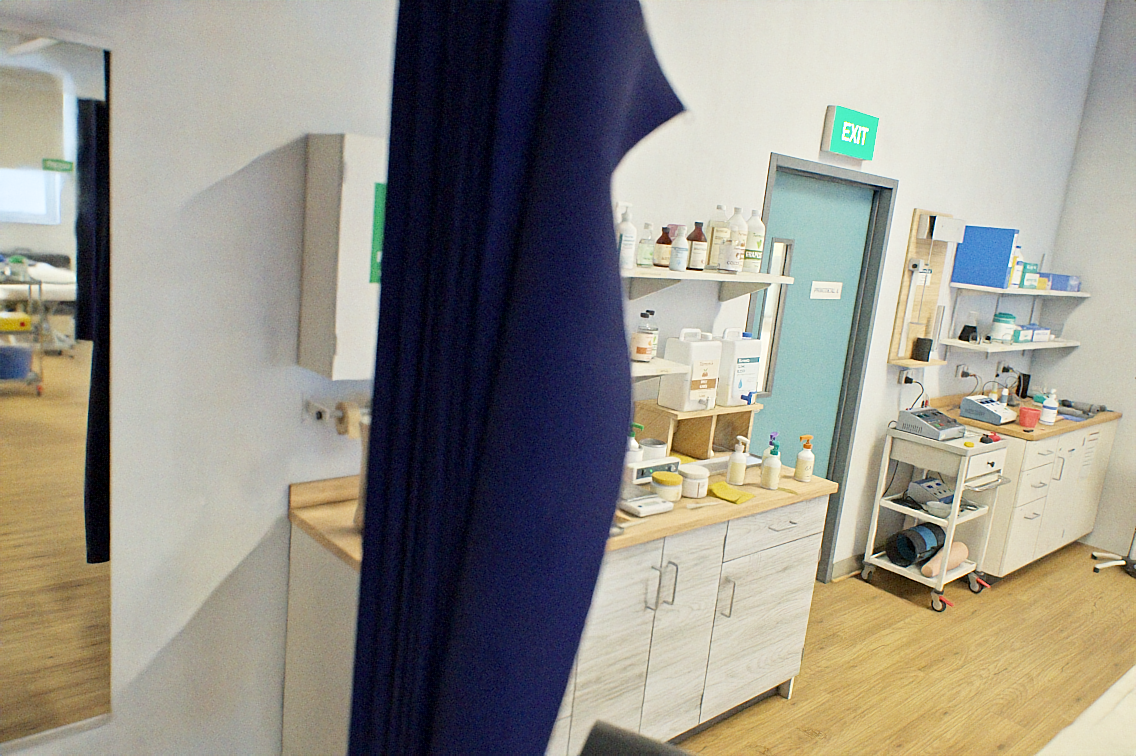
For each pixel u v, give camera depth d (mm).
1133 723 2077
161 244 1990
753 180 3406
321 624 2235
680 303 3268
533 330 1264
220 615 2283
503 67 1246
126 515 2066
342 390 2384
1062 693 3626
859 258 4232
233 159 2058
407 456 1561
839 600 4331
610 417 1323
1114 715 2102
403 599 1569
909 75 4021
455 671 1362
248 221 2113
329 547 2170
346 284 2101
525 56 1250
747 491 2940
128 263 1952
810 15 3427
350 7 2170
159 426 2074
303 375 2296
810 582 3228
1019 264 4860
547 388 1270
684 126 3077
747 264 3293
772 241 3716
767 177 3459
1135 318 5362
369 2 2201
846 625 4055
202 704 2302
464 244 1366
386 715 1671
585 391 1286
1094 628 4320
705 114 3138
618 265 1319
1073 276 5323
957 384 5115
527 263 1267
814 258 3967
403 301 1500
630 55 1283
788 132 3493
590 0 1232
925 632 4070
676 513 2638
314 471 2379
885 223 4166
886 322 4375
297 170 2168
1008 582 4816
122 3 1837
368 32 2216
